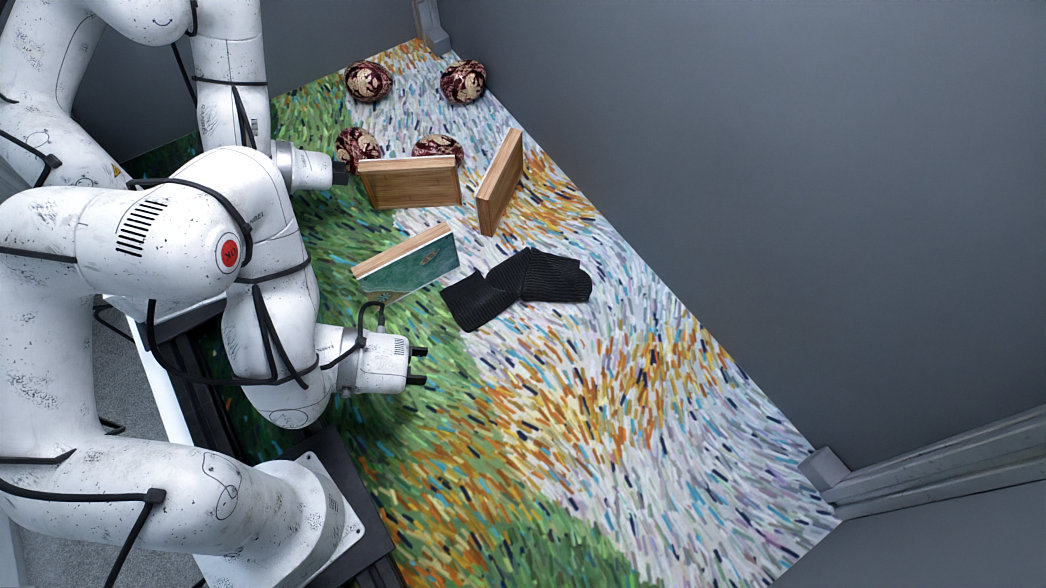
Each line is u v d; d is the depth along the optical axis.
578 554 0.675
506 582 0.661
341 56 1.077
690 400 0.766
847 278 0.533
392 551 0.679
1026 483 0.432
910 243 0.456
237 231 0.421
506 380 0.783
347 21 1.031
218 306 0.793
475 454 0.734
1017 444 0.420
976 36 0.344
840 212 0.501
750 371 0.770
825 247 0.537
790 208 0.550
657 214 0.770
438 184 0.882
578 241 0.895
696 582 0.659
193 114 0.996
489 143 0.999
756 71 0.501
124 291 0.392
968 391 0.481
